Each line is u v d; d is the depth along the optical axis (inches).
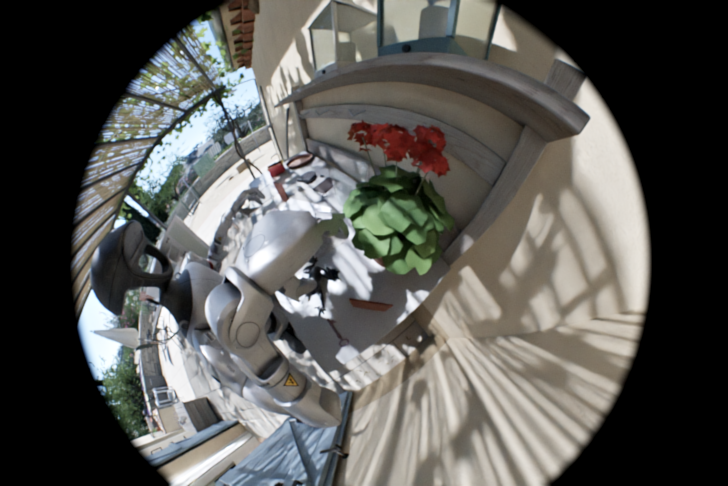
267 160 104.00
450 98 3.58
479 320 16.38
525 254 6.22
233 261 54.89
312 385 4.46
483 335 16.27
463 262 15.37
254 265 3.67
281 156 68.94
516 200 5.22
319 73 3.59
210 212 79.97
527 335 6.24
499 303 11.44
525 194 4.05
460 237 11.94
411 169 13.93
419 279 15.14
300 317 13.73
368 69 2.30
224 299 2.71
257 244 4.08
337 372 37.54
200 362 26.04
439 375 18.00
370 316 13.78
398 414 13.54
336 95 10.40
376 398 23.73
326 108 12.83
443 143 5.23
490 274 11.77
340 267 15.91
